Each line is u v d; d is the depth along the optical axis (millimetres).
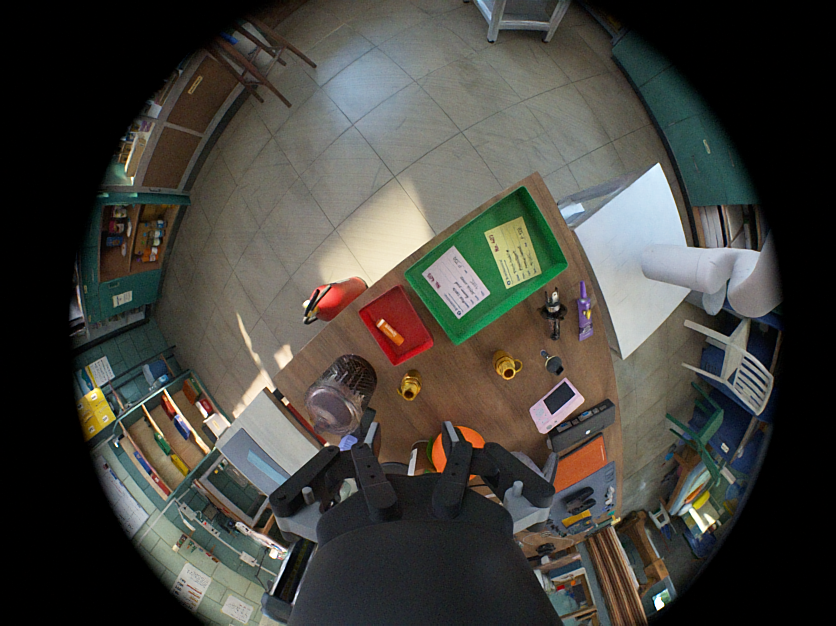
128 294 746
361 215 944
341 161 847
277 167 852
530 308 300
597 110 605
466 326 316
